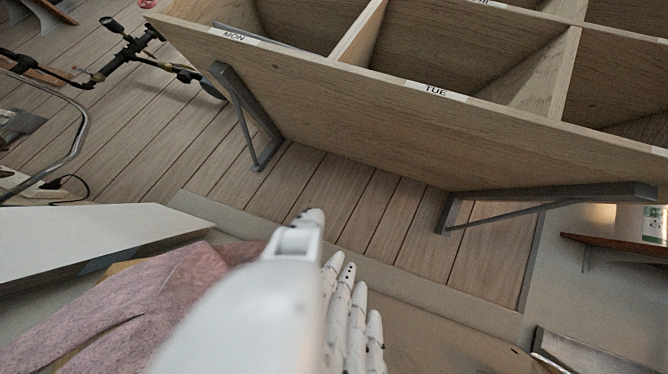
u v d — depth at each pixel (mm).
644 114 262
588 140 159
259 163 475
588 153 175
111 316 103
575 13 202
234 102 288
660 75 213
